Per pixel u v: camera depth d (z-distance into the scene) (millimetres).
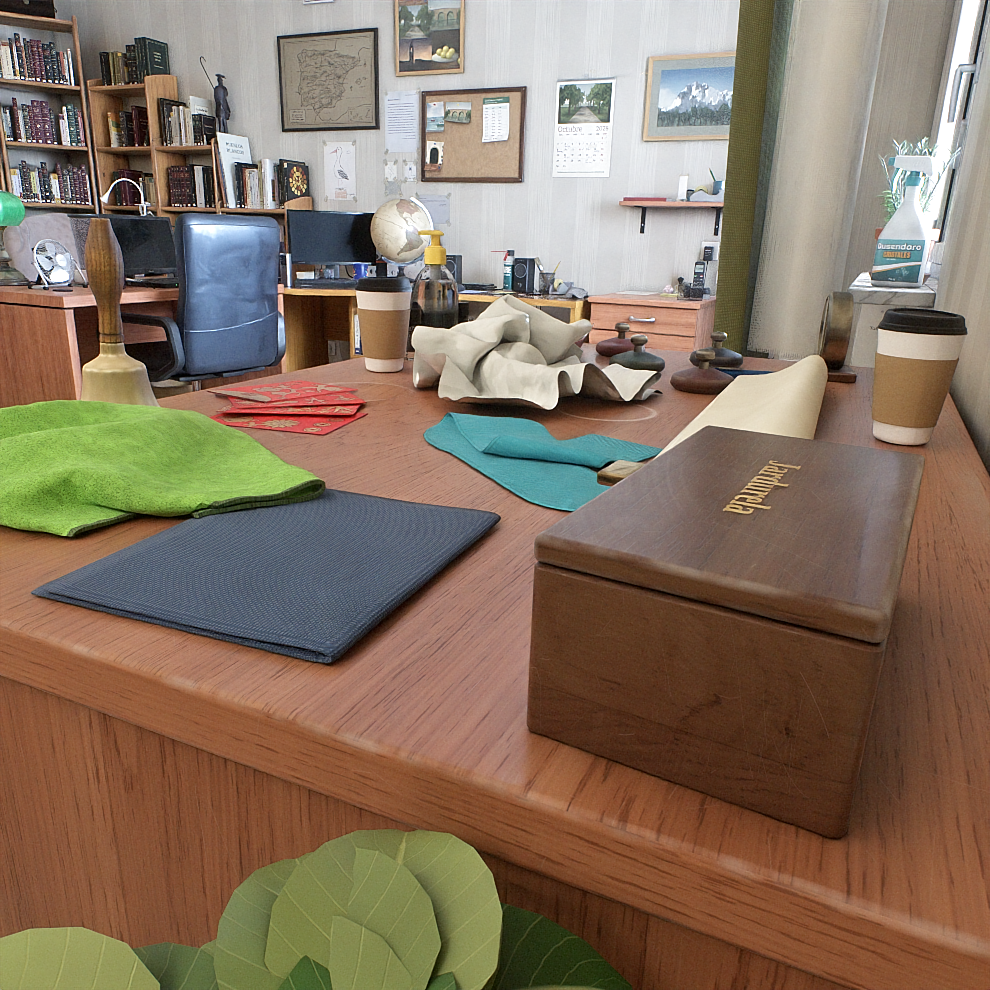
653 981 244
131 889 354
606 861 226
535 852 236
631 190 3892
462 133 4160
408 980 182
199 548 390
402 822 257
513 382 758
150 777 325
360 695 281
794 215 1331
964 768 252
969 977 190
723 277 1374
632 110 3791
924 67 3275
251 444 557
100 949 181
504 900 261
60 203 4926
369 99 4326
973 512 502
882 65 3333
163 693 290
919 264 1696
